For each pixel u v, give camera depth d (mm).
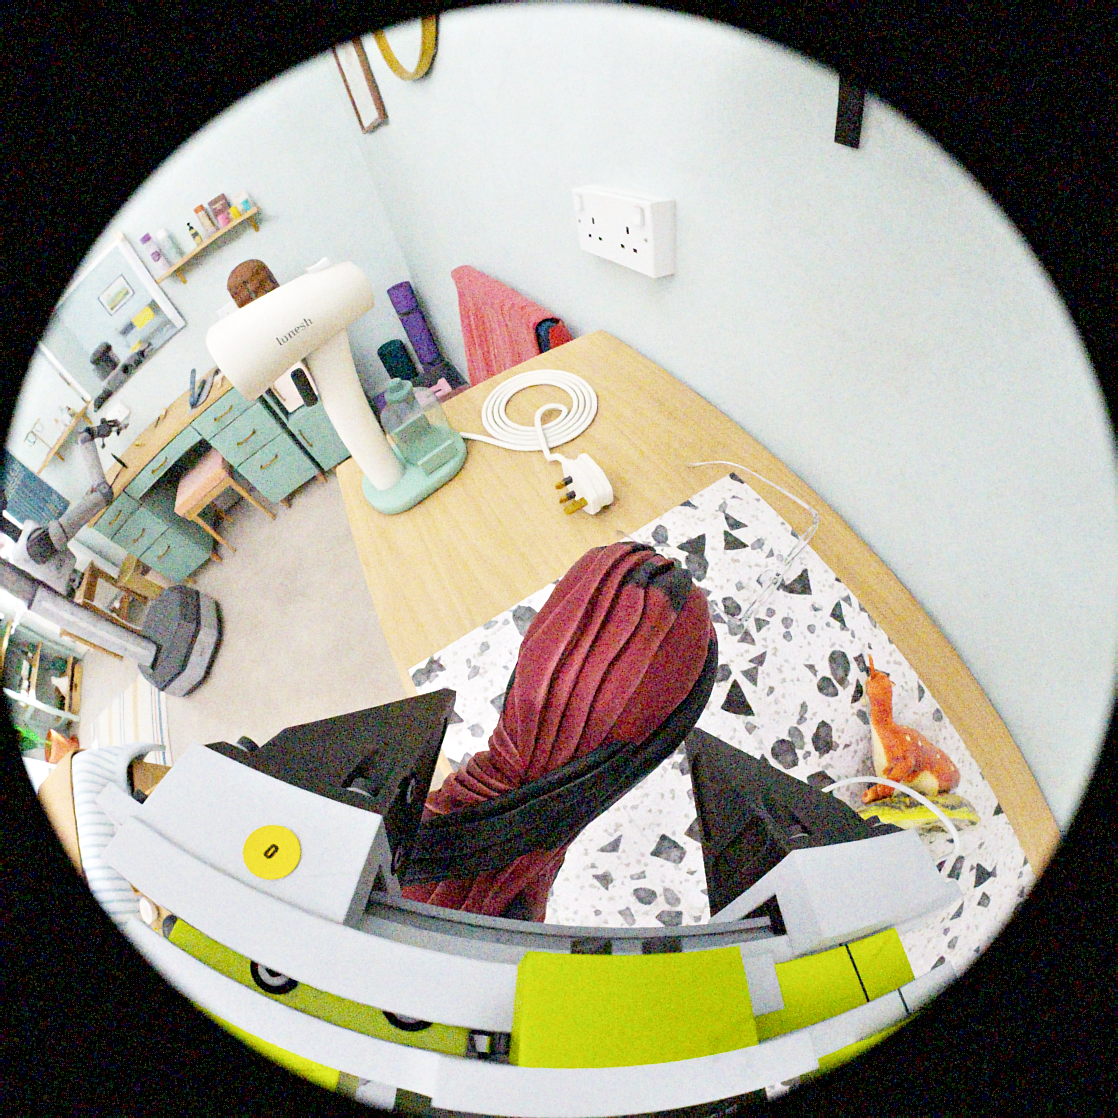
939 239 124
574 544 377
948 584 258
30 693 1106
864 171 132
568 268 531
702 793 104
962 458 199
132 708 1426
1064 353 89
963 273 124
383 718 91
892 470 269
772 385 348
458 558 390
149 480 1189
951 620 267
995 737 215
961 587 245
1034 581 170
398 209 1114
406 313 1679
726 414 442
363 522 436
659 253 332
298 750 67
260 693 1365
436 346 1944
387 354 1785
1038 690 181
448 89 375
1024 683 196
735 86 144
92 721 1435
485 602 363
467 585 374
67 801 571
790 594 319
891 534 303
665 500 384
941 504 235
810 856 58
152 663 1206
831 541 335
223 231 889
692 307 376
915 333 184
